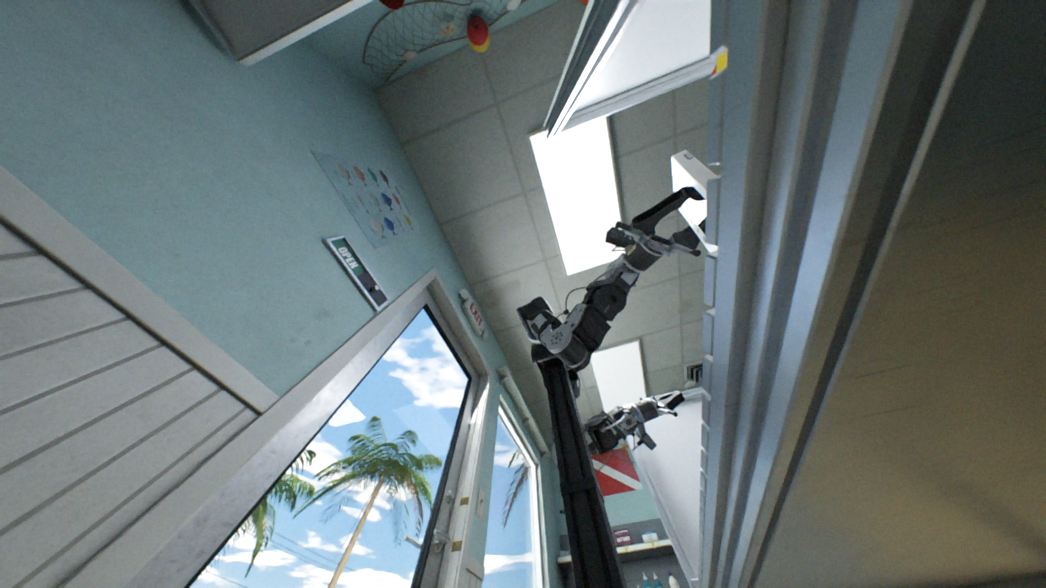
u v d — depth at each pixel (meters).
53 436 0.311
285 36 0.660
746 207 0.129
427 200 1.812
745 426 0.202
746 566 0.290
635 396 2.857
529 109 1.575
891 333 0.172
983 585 0.484
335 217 0.885
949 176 0.124
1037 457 0.259
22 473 0.288
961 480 0.279
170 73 0.545
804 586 0.462
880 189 0.092
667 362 2.659
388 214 1.231
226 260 0.538
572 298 2.246
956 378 0.196
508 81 1.506
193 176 0.528
